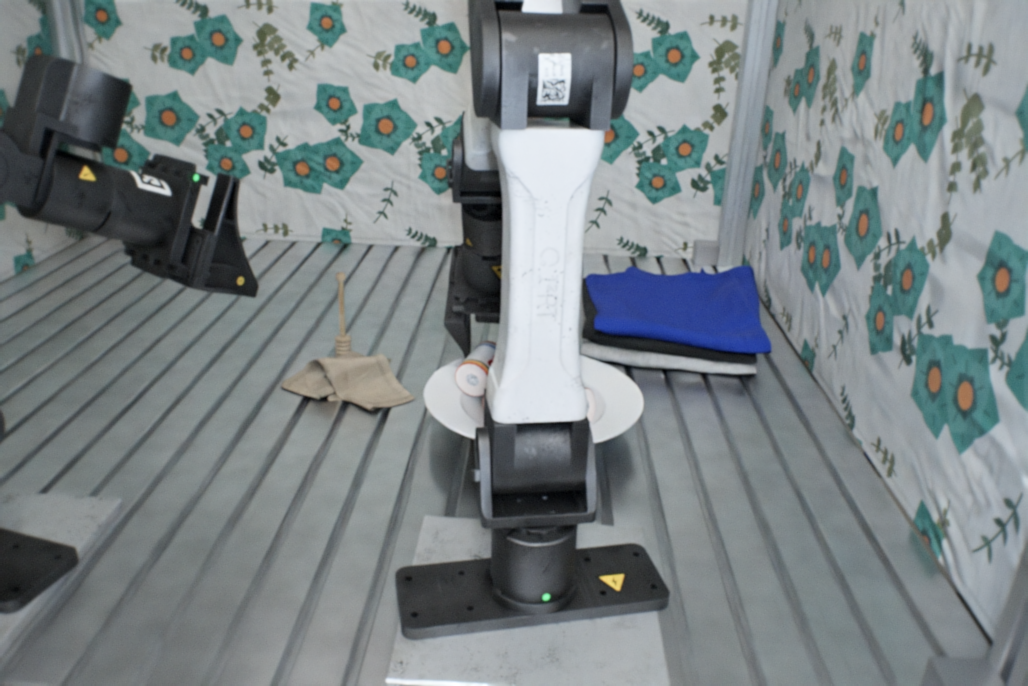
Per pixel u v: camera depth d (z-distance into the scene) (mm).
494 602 608
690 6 1331
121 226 665
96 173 640
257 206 1491
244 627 607
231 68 1401
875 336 863
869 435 866
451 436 875
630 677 559
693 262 1470
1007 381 617
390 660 567
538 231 523
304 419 898
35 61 606
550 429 583
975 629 629
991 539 628
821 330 1027
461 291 872
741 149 1375
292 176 1467
